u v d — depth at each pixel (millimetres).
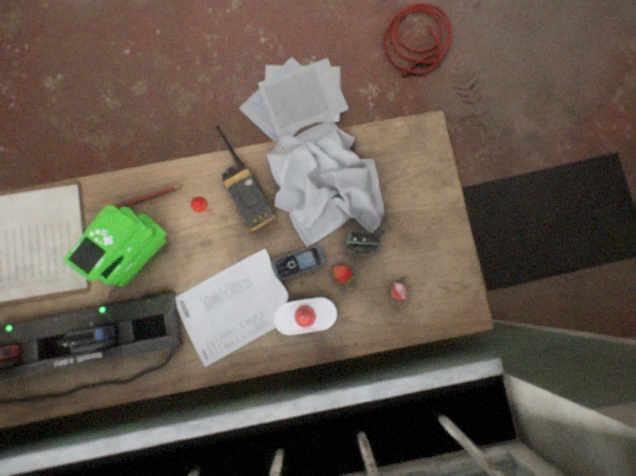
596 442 534
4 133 1851
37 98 1870
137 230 895
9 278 1005
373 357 1217
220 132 1034
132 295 1006
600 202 1828
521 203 1824
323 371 1152
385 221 1029
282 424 768
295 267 1000
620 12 1930
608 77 1895
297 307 844
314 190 993
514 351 942
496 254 1799
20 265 1008
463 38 1911
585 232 1812
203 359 990
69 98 1870
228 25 1912
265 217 994
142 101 1871
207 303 1004
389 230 1027
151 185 1036
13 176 1830
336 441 765
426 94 1881
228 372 988
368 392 775
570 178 1837
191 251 1019
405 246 1023
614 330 1773
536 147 1857
